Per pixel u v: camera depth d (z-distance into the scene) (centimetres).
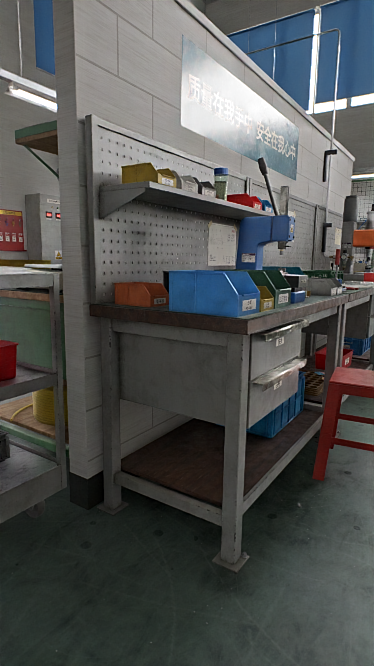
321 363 309.7
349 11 844.6
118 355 153.5
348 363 318.1
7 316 192.4
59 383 145.4
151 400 148.7
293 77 921.5
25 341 187.6
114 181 149.4
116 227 152.8
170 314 129.5
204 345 133.2
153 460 166.4
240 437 125.9
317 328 303.6
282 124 275.7
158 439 185.9
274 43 933.6
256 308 129.0
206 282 122.6
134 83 157.2
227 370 124.0
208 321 122.4
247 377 125.3
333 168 383.4
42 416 197.3
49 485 146.7
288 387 156.5
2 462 154.6
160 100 170.7
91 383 155.6
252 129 240.8
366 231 349.6
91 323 152.3
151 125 167.8
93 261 144.4
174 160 177.4
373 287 262.8
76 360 153.4
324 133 347.0
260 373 132.2
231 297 118.8
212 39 197.2
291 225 159.6
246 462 166.0
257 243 165.3
